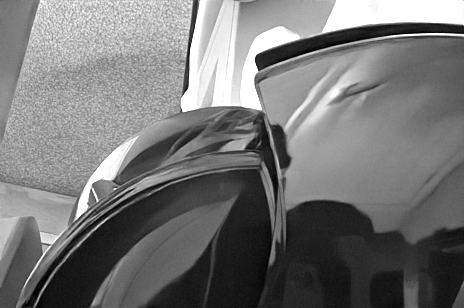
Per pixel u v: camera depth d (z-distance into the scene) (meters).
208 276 0.137
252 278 0.133
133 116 1.533
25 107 1.538
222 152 0.126
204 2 1.100
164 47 1.410
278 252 0.127
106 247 0.132
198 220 0.134
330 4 0.737
